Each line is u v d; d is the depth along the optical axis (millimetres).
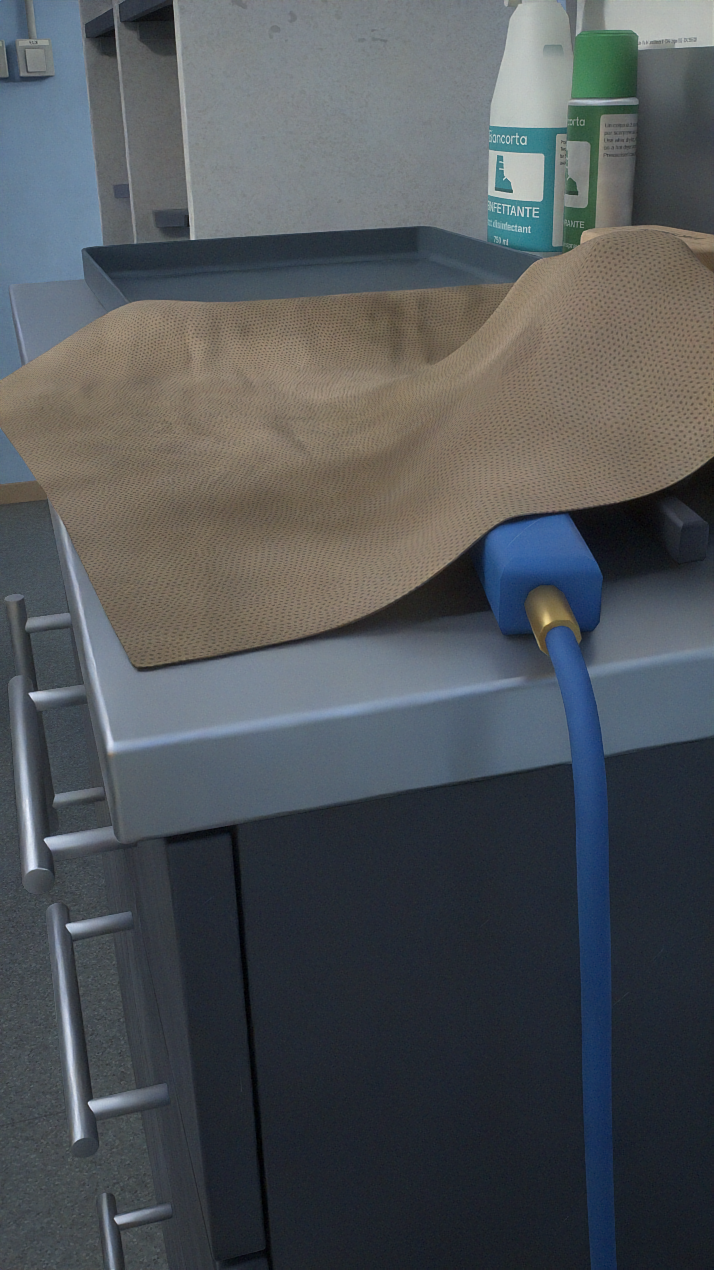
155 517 448
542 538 354
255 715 311
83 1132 504
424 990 366
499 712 327
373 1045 369
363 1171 390
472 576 393
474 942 364
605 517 442
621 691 336
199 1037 351
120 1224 723
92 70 1906
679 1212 448
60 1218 1232
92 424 572
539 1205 423
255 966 344
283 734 310
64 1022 565
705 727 349
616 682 334
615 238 454
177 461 513
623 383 426
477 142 1160
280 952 345
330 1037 363
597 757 290
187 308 685
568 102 898
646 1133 423
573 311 446
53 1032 1479
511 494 382
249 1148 375
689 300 427
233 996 349
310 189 1133
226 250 1005
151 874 406
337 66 1096
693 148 880
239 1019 353
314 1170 384
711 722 349
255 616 364
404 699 318
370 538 414
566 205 923
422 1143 393
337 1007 359
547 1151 412
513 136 978
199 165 1097
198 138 1087
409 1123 387
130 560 410
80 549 420
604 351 434
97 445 538
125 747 300
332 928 346
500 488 387
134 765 302
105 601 378
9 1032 1480
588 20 998
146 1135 1128
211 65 1066
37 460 520
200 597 379
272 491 472
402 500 430
